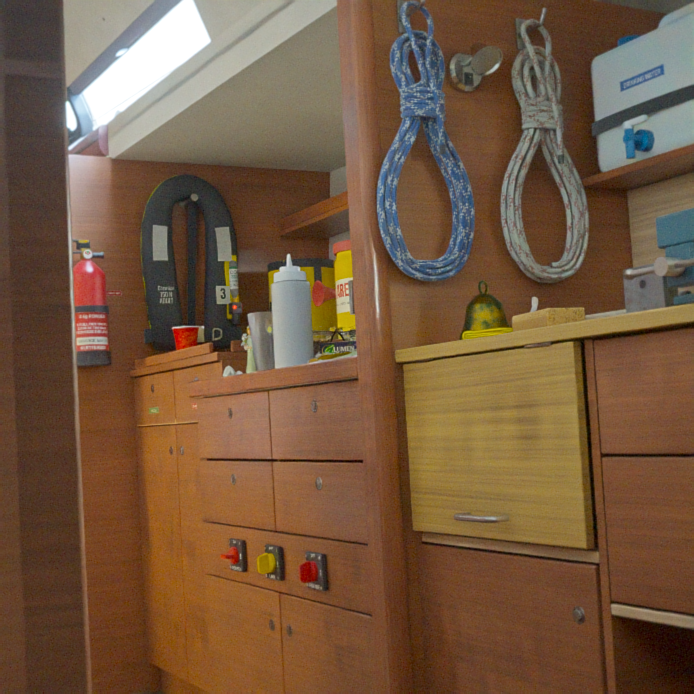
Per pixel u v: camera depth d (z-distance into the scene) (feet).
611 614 4.827
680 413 4.439
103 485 10.763
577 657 5.011
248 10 8.220
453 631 5.884
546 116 6.632
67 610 0.994
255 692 7.849
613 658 4.814
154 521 10.484
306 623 7.118
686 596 4.424
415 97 6.208
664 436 4.519
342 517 6.668
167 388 10.096
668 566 4.509
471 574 5.731
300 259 11.084
